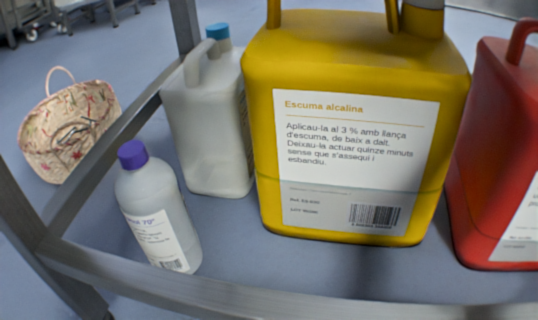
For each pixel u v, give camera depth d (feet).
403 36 1.315
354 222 1.660
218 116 1.730
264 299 0.852
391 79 1.136
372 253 1.729
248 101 1.418
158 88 1.834
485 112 1.354
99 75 3.975
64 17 5.816
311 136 1.389
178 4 1.963
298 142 1.424
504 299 1.361
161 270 0.940
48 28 7.606
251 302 0.847
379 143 1.329
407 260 1.663
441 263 1.612
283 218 1.765
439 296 1.468
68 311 1.544
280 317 0.807
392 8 1.274
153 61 4.047
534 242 1.283
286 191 1.628
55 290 1.196
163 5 6.677
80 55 4.836
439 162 1.335
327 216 1.675
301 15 1.627
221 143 1.843
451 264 1.595
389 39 1.305
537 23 0.983
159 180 1.357
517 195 1.159
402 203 1.506
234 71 1.777
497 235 1.329
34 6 7.216
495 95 1.230
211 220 2.010
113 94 2.525
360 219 1.636
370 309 0.794
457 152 1.780
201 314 0.878
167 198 1.385
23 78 4.595
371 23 1.477
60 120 2.841
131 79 3.705
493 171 1.249
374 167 1.413
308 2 5.613
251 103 1.395
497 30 4.536
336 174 1.488
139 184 1.319
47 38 6.564
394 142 1.307
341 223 1.685
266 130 1.438
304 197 1.625
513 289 1.389
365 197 1.534
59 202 1.191
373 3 5.484
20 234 0.940
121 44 4.860
